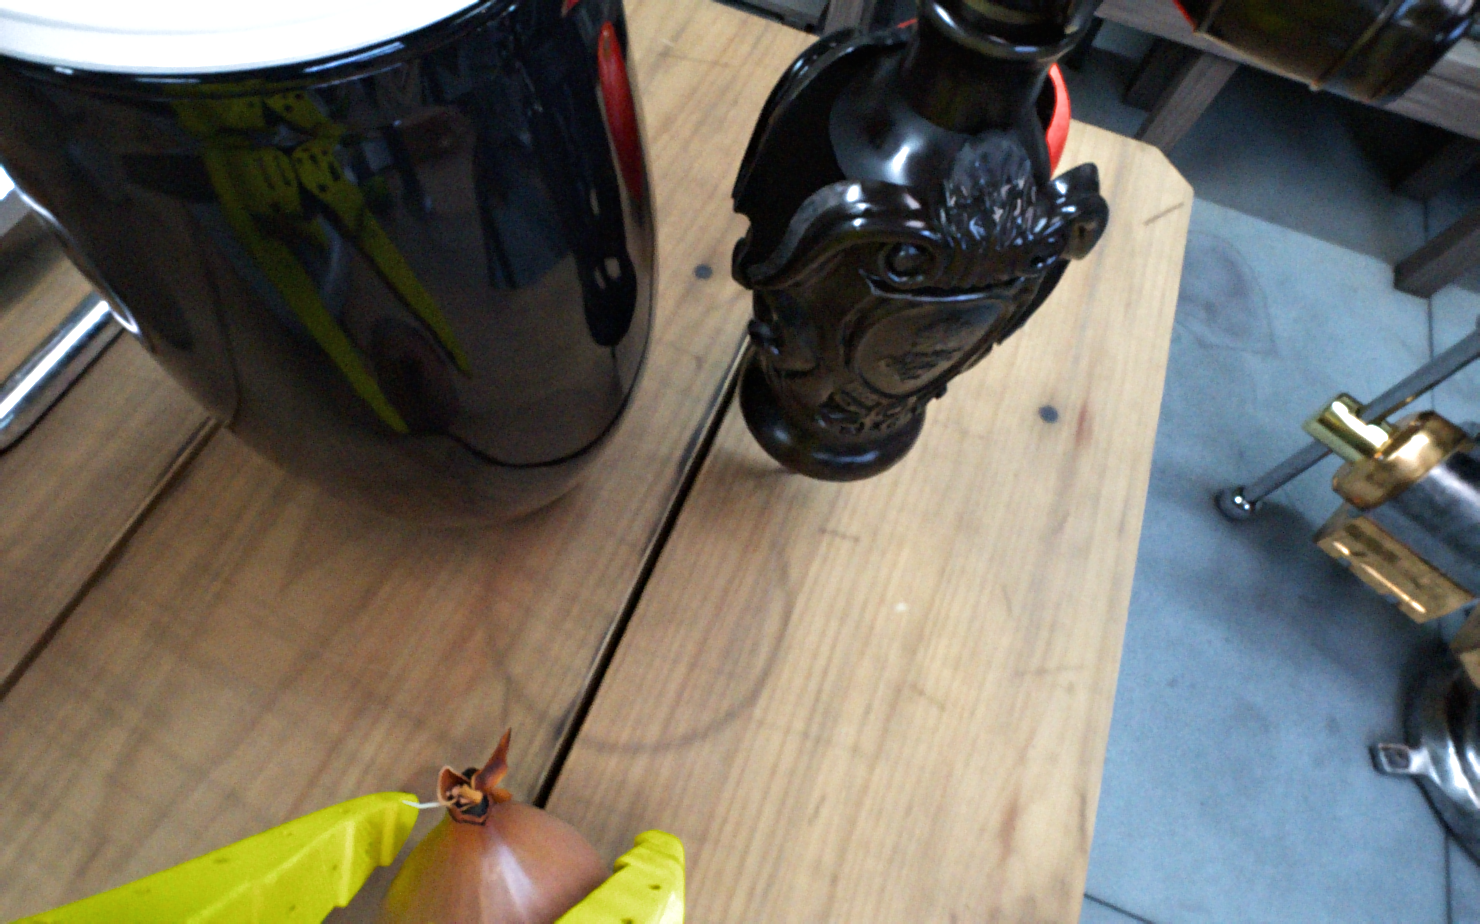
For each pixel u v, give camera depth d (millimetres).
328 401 99
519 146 82
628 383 138
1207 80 1232
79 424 185
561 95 84
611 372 127
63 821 149
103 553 173
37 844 147
